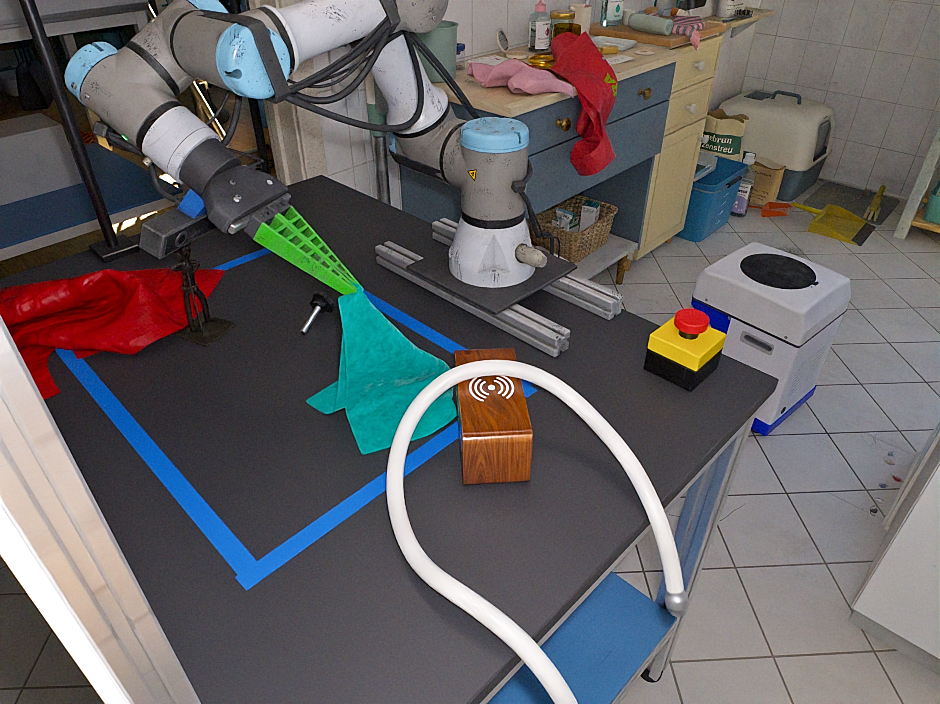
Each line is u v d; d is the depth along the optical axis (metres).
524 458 0.647
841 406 1.859
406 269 1.006
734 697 1.199
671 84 1.980
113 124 0.627
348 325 0.667
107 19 2.108
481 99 1.507
